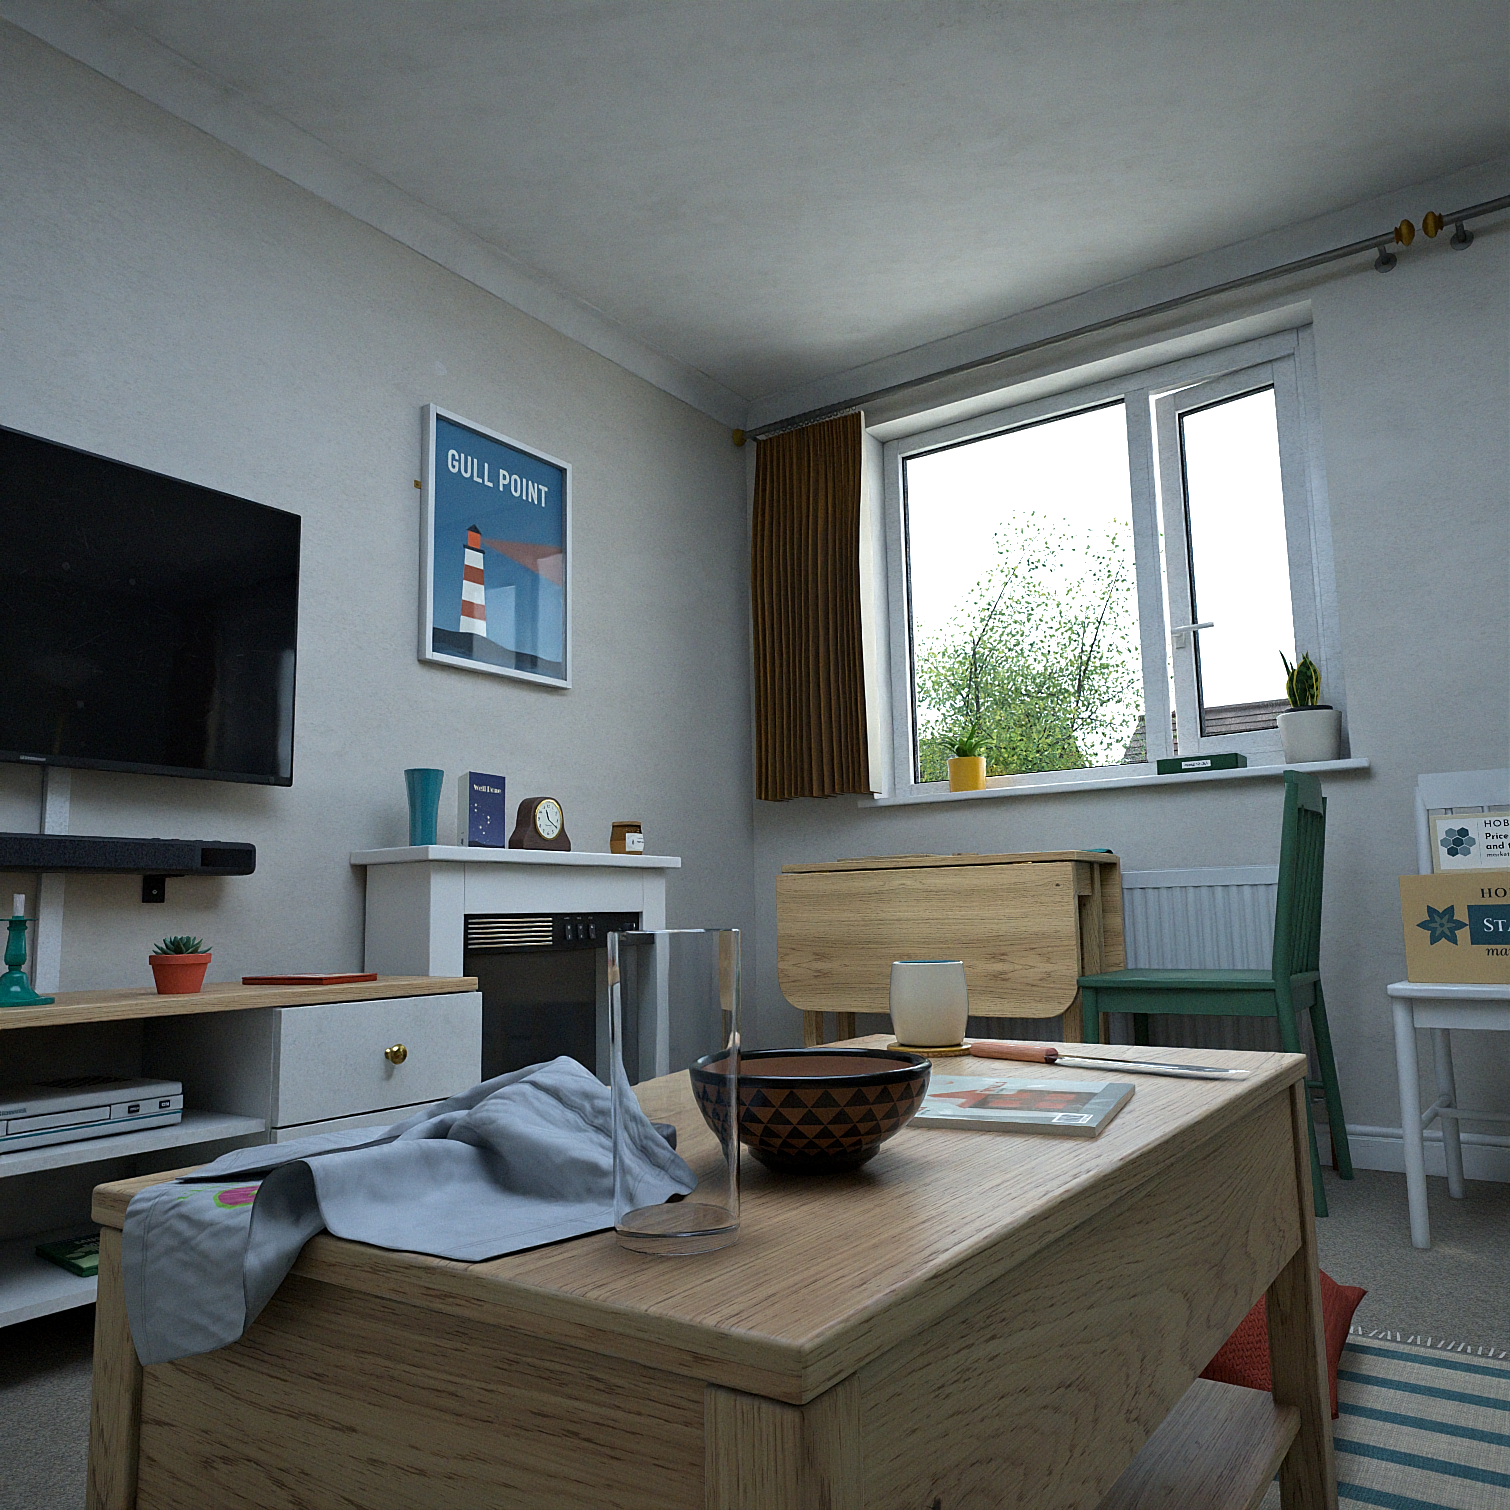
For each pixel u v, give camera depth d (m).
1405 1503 1.176
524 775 2.952
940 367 3.519
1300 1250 1.147
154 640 2.121
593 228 2.867
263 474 2.420
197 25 2.200
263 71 2.321
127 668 2.076
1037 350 3.260
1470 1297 1.792
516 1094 0.684
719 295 3.187
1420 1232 2.053
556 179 2.675
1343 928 2.761
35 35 2.115
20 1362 1.645
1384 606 2.778
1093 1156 0.722
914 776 3.625
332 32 2.223
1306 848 2.518
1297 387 3.063
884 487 3.758
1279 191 2.777
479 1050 2.153
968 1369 0.540
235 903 2.283
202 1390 0.633
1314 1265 1.156
